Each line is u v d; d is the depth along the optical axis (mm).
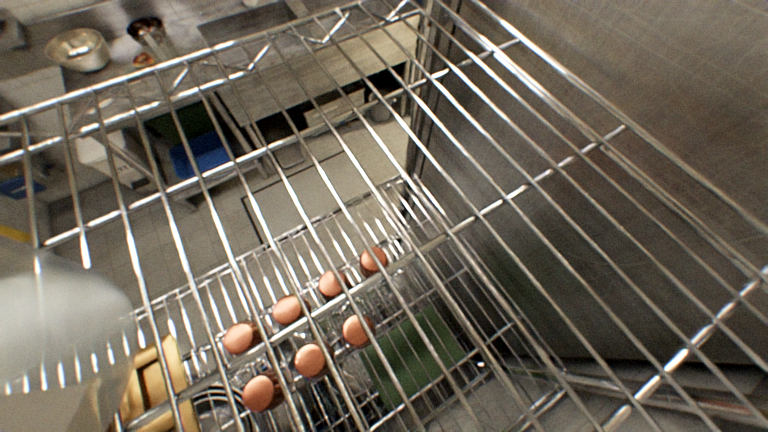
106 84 232
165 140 2026
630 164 208
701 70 210
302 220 1991
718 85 206
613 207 320
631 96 255
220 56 1742
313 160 203
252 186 2108
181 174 1788
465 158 524
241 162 207
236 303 1749
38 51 1408
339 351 496
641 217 299
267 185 2114
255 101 1564
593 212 346
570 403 462
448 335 847
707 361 152
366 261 509
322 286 489
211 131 1898
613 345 425
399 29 1697
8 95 1473
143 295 161
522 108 363
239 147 2012
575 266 414
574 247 399
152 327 154
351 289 168
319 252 1899
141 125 215
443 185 650
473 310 872
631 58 242
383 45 1725
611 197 317
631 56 242
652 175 271
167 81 1369
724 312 167
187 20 1576
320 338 154
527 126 369
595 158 311
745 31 185
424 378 797
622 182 299
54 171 1868
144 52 1410
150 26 1486
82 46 1404
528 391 593
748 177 216
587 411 141
